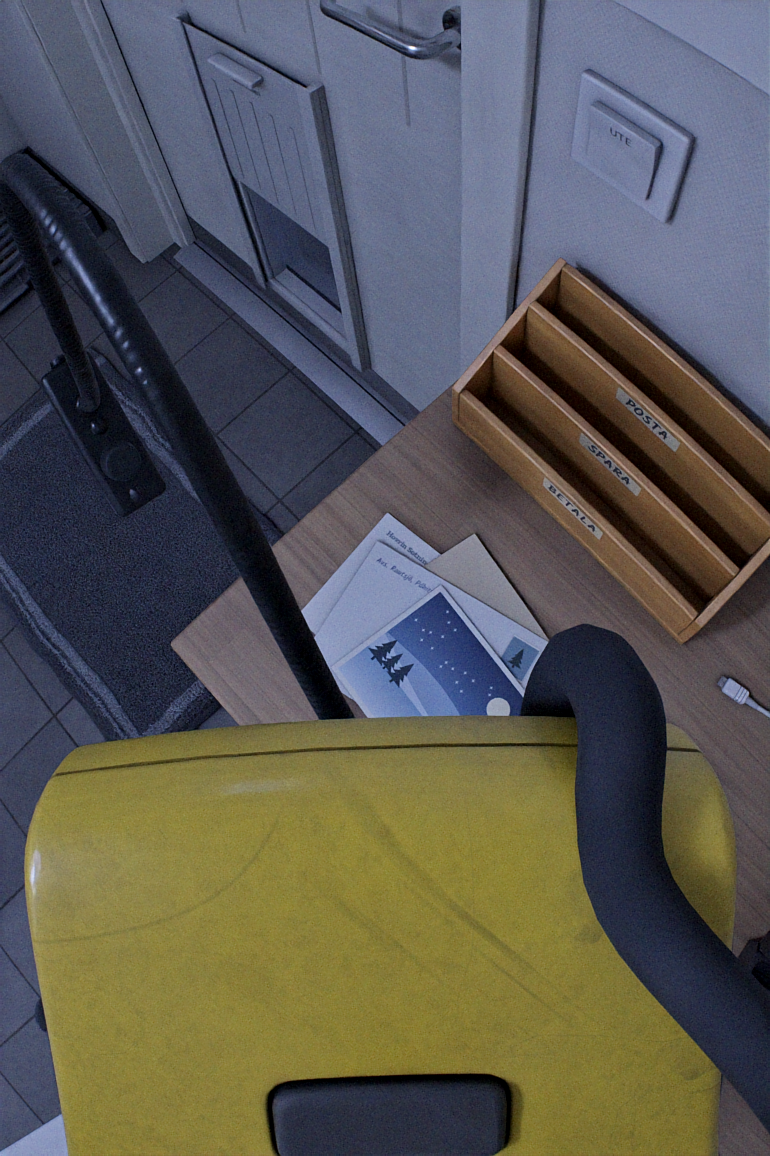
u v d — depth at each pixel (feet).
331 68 2.779
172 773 0.231
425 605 2.150
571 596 2.160
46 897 0.215
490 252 2.242
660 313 1.917
